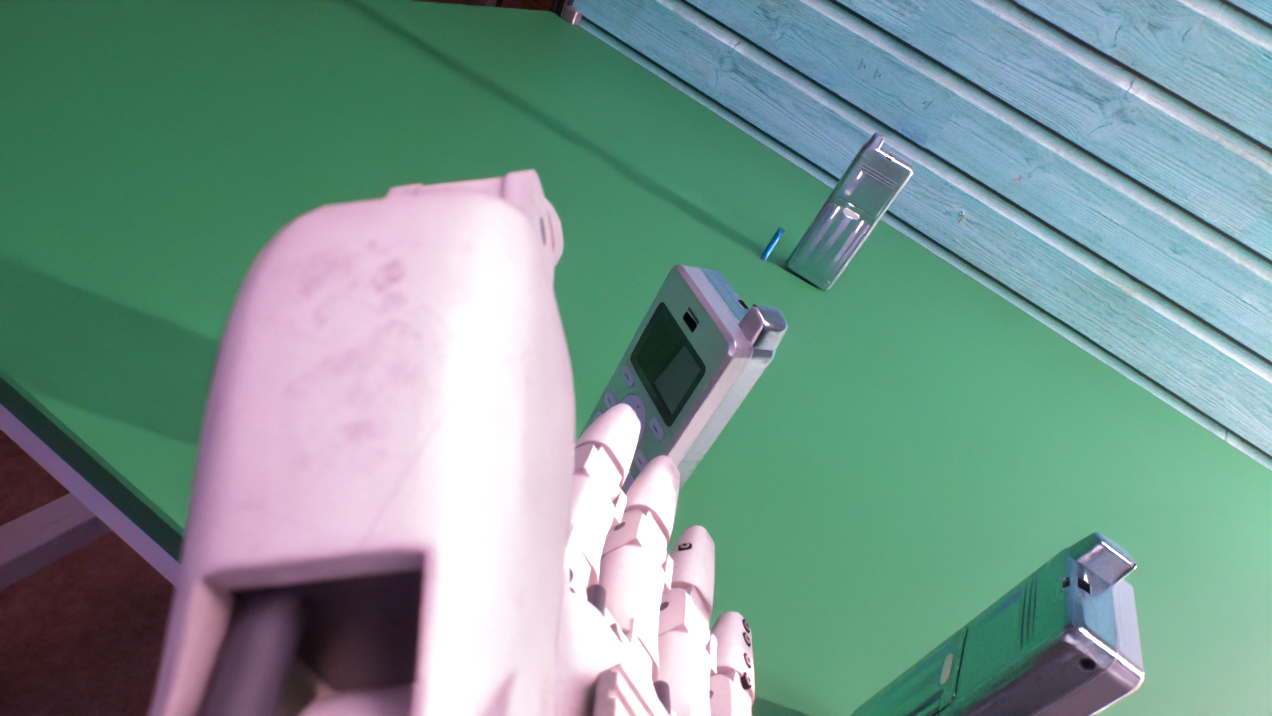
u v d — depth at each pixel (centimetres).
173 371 27.2
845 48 83.8
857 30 82.5
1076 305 83.6
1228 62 69.5
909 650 33.3
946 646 24.1
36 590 85.2
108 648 84.0
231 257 33.3
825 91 86.6
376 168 45.1
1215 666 44.1
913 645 33.7
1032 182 80.8
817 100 87.4
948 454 49.8
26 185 31.1
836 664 30.7
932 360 61.6
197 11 50.7
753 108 91.1
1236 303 76.8
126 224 32.0
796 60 86.7
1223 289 76.8
